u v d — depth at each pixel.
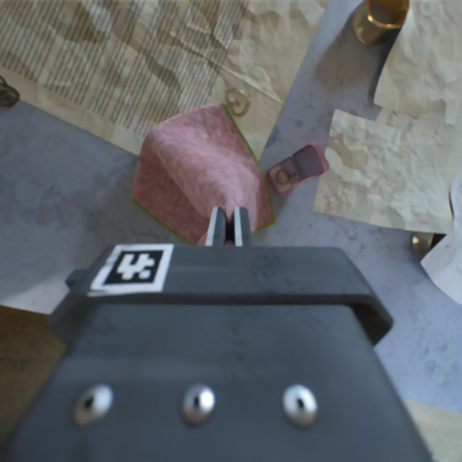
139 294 0.060
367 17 0.264
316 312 0.059
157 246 0.076
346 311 0.059
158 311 0.058
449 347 0.356
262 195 0.274
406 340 0.340
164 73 0.246
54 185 0.234
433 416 1.410
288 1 0.266
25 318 0.938
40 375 0.966
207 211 0.161
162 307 0.059
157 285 0.061
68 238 0.241
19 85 0.223
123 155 0.245
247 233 0.106
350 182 0.299
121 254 0.072
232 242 0.139
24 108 0.225
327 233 0.301
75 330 0.068
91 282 0.062
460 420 1.455
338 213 0.300
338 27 0.281
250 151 0.269
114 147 0.242
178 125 0.229
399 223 0.310
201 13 0.249
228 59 0.258
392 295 0.329
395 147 0.309
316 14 0.274
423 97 0.310
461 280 0.350
